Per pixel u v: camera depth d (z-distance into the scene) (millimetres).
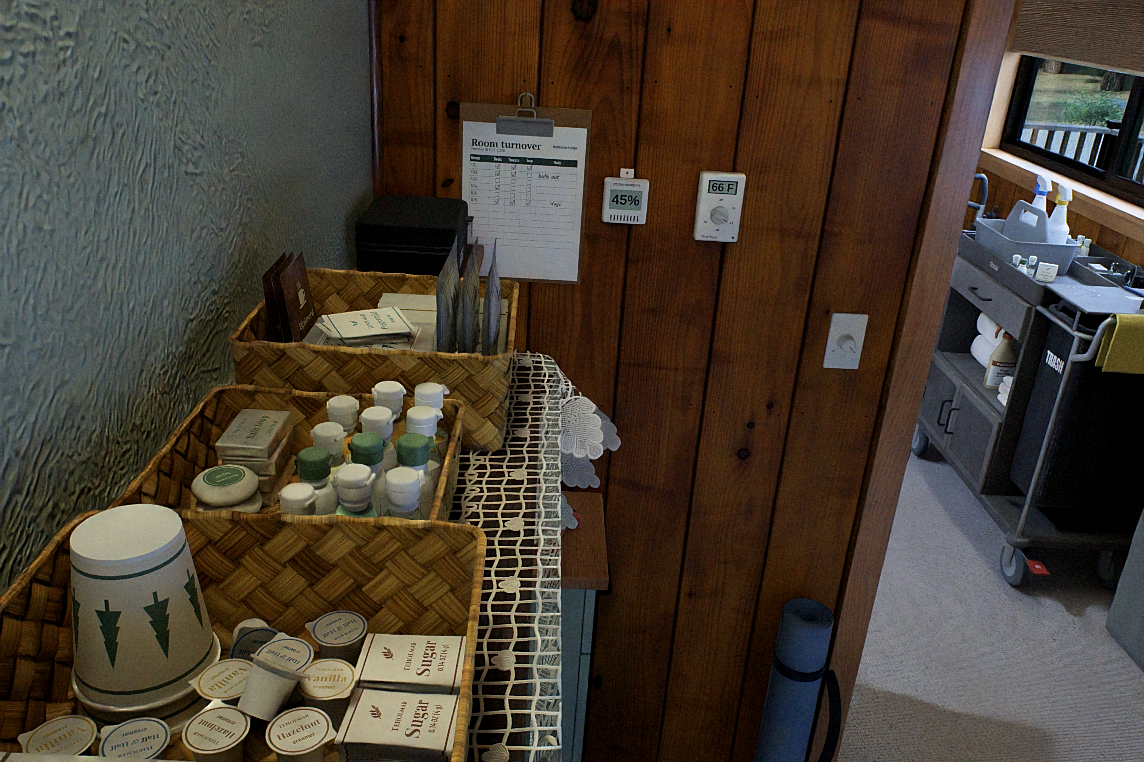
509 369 844
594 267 1728
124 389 700
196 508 688
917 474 3840
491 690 578
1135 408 2836
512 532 741
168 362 779
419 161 1643
